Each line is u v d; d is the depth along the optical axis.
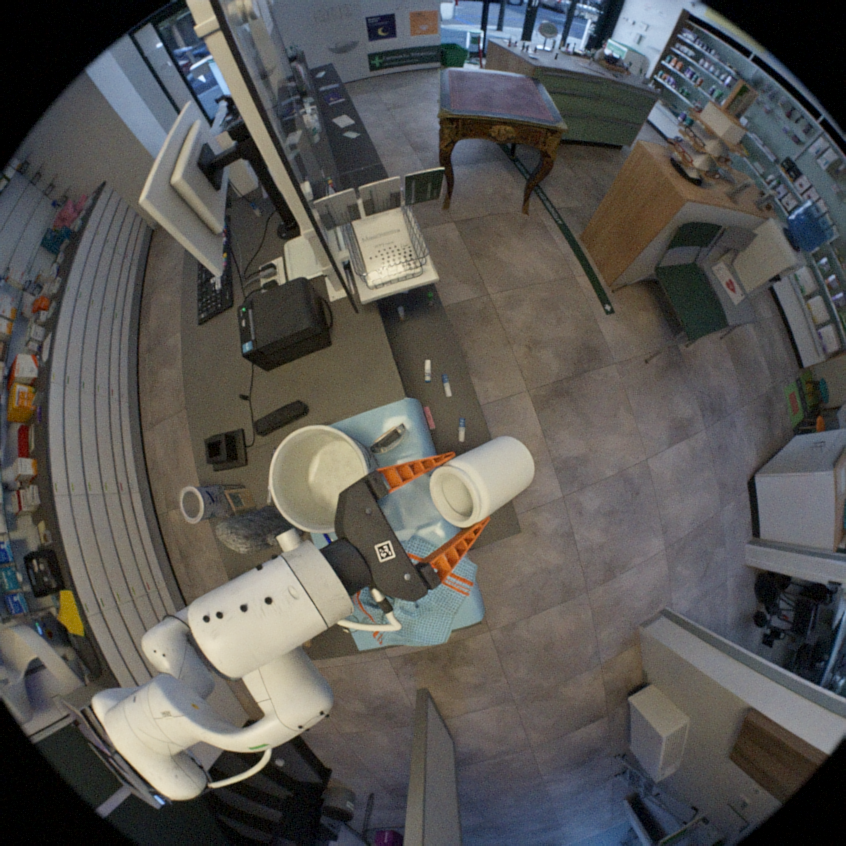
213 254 0.567
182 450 1.707
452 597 0.736
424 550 0.749
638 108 1.340
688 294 1.349
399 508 0.768
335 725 1.537
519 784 1.463
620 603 1.628
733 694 0.646
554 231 1.851
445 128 1.147
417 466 0.344
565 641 1.609
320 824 1.072
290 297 0.672
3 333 0.477
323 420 0.789
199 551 1.647
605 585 1.641
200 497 0.641
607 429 1.727
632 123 1.534
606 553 1.660
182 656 0.349
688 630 1.271
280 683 0.205
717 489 1.691
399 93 2.050
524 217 1.860
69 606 0.669
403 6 1.053
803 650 1.342
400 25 1.353
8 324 0.506
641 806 1.206
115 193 1.181
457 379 1.013
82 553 0.896
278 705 0.189
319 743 1.512
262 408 0.792
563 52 1.101
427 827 0.554
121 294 1.524
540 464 1.708
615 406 1.739
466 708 1.563
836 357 1.244
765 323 1.828
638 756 1.188
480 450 0.376
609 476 1.703
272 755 1.313
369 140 1.130
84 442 1.110
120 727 0.110
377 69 1.995
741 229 1.043
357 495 0.286
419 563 0.320
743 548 1.646
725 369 1.773
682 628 1.332
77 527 0.912
